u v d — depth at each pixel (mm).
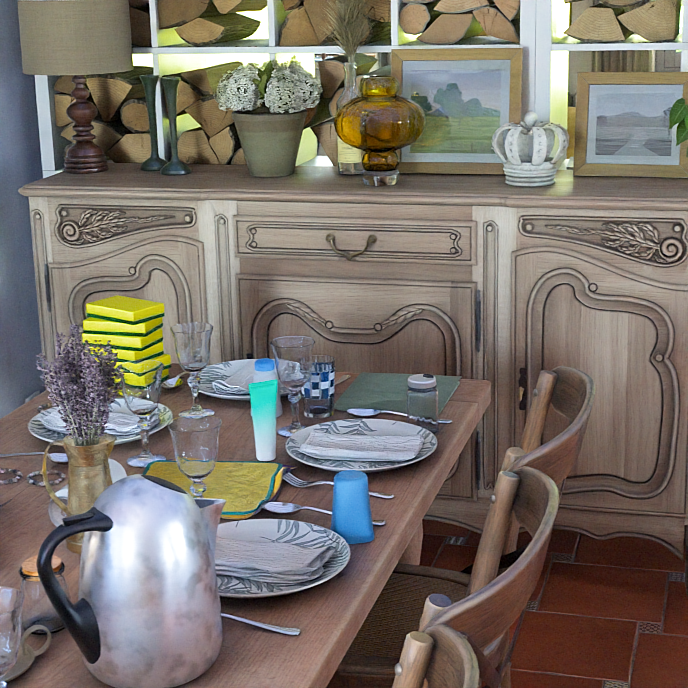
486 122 3769
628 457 3557
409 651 1609
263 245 3664
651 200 3365
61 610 1669
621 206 3377
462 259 3530
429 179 3731
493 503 2114
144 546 1656
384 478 2386
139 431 2619
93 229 3793
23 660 1780
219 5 4016
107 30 3834
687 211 3362
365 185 3661
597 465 3584
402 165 3827
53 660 1793
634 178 3657
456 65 3770
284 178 3812
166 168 3924
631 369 3495
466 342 3583
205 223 3702
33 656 1773
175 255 3736
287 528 2144
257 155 3810
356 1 3700
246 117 3765
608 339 3490
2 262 4154
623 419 3534
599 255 3446
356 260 3608
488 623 1728
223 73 4205
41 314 3906
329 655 1798
